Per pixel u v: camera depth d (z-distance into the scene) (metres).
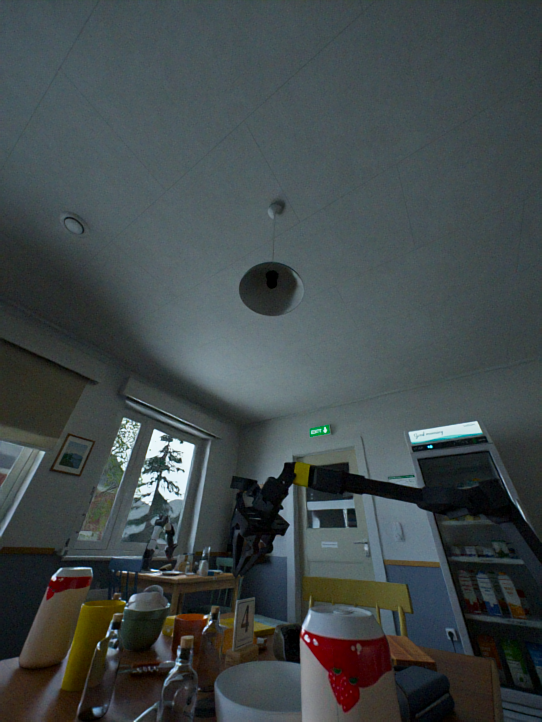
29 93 1.272
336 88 1.226
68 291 2.265
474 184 1.523
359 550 2.859
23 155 1.477
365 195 1.588
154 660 0.496
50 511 2.187
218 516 3.636
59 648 0.503
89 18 1.085
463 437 2.224
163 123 1.347
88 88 1.251
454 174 1.487
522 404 2.667
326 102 1.265
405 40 1.106
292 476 0.511
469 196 1.575
